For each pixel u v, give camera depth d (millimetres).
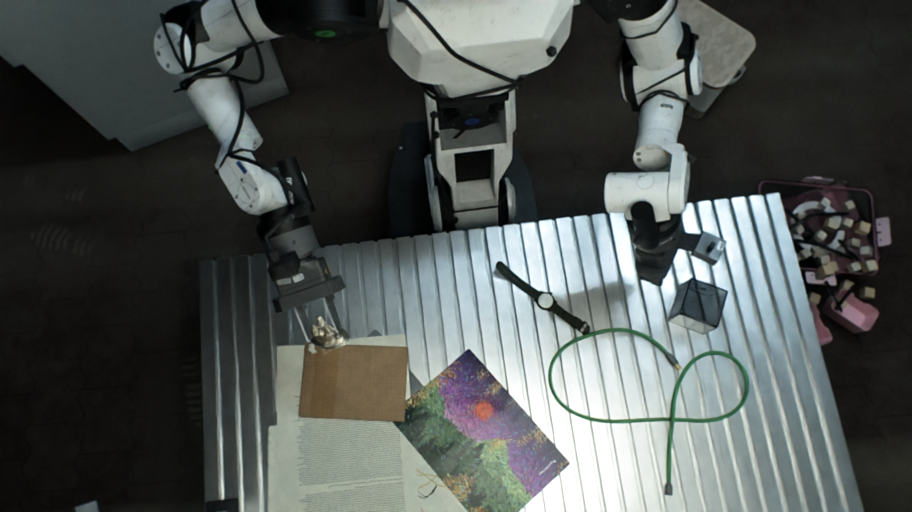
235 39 1033
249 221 2262
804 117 2334
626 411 1339
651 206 1017
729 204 1453
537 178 2288
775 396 1330
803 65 2390
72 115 2380
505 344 1366
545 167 2298
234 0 984
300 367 1360
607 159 2303
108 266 2227
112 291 2203
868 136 2312
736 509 1274
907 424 2050
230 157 1054
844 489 1281
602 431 1317
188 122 2310
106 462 2057
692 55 1123
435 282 1416
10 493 2036
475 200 1507
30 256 2240
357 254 1427
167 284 2207
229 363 1365
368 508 1284
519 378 1348
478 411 1330
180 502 2022
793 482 1286
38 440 2077
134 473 2047
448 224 1565
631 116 2345
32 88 2412
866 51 2401
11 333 2170
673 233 1106
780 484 1291
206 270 1418
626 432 1316
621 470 1297
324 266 1120
